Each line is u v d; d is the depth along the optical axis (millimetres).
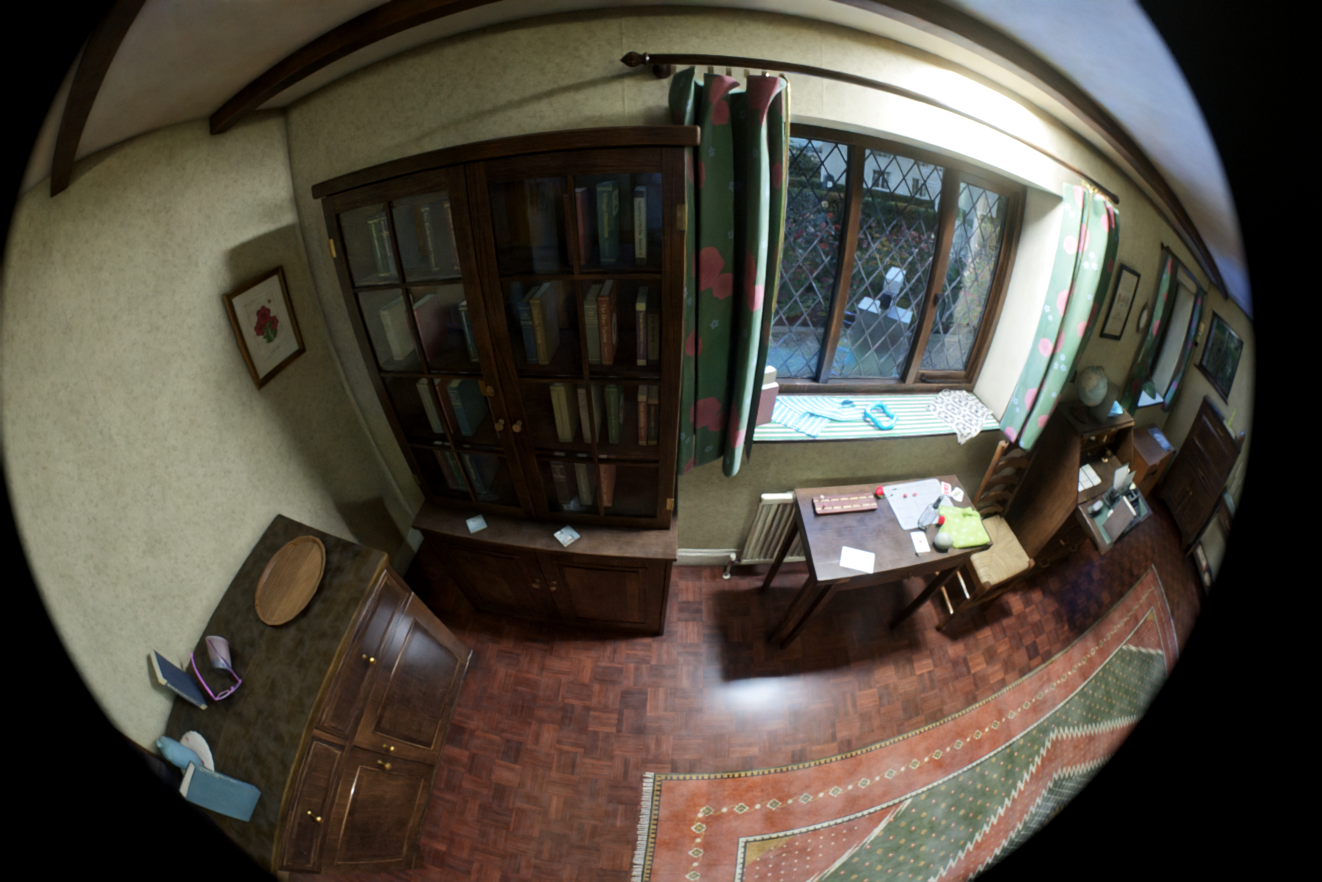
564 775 900
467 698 1177
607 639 1490
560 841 608
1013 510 1318
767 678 1248
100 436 297
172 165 465
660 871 471
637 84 846
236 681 400
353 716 568
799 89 799
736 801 749
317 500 1212
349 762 455
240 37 289
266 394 999
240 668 443
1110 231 549
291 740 339
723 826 648
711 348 997
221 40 251
